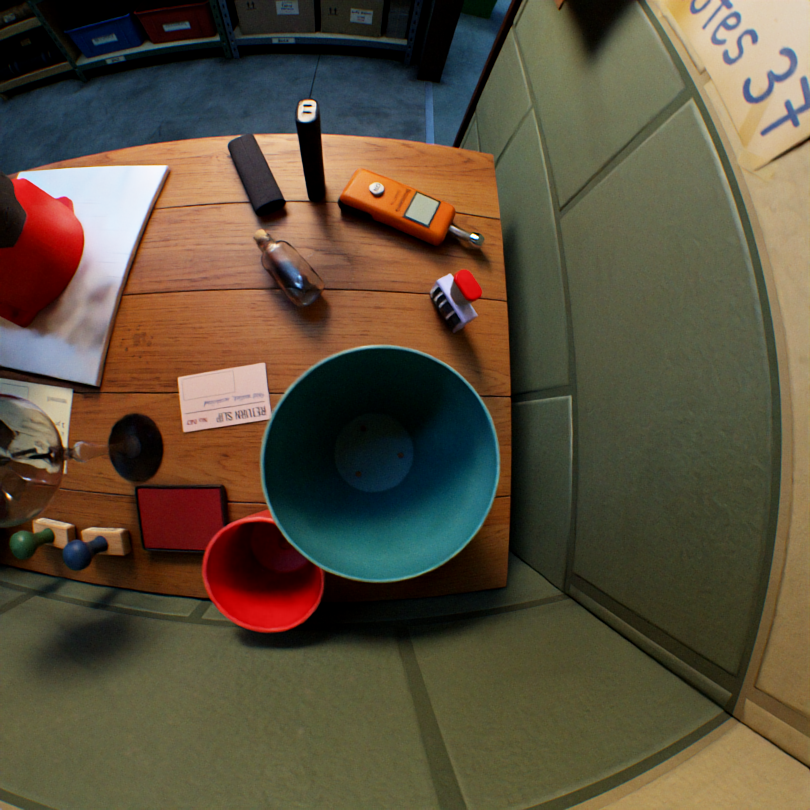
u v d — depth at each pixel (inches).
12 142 36.03
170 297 12.84
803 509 4.75
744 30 3.96
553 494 15.52
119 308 12.32
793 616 4.42
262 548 12.77
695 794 3.43
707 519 7.35
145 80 42.62
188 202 13.12
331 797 4.57
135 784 3.67
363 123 50.30
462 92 54.63
